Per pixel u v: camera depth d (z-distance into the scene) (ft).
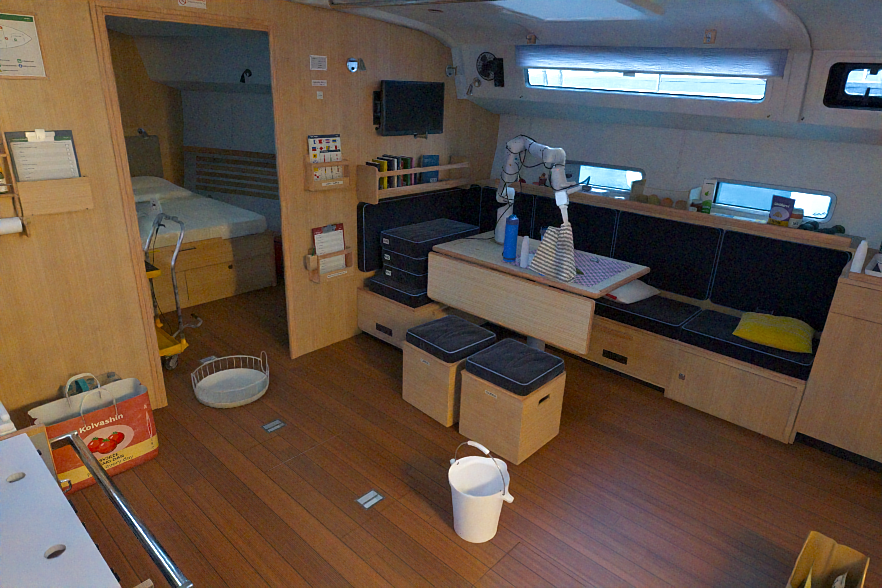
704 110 9.900
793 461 8.798
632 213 11.663
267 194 18.496
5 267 7.470
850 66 8.438
